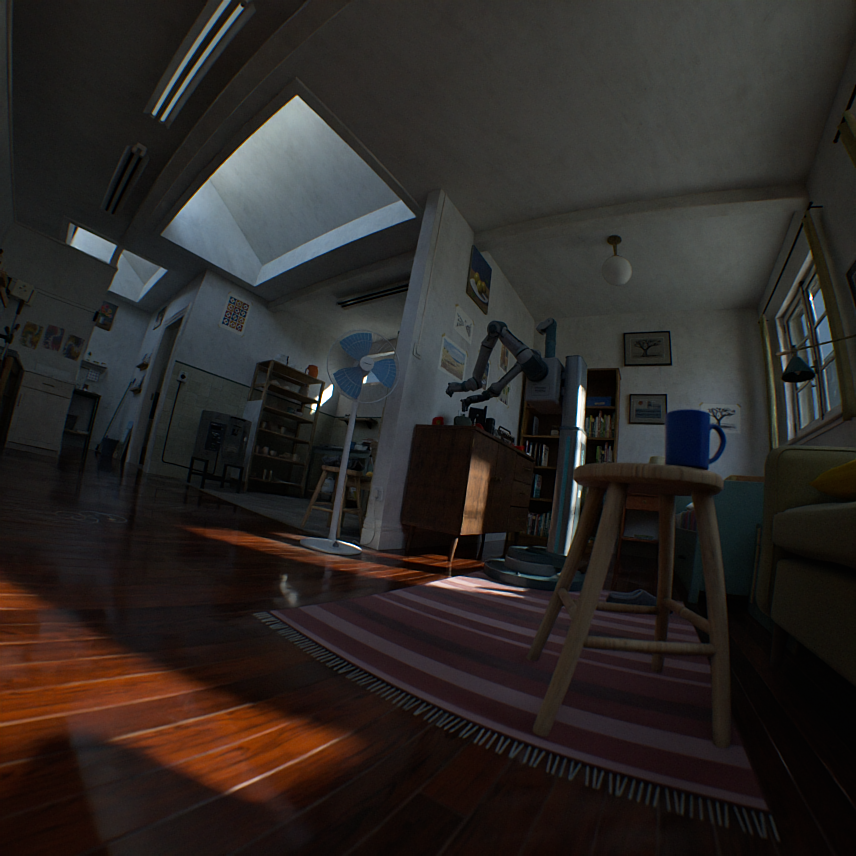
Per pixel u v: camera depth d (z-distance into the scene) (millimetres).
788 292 2075
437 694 550
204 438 3434
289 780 299
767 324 2635
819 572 458
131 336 5218
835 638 360
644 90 1382
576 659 474
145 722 313
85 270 2909
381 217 3118
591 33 1173
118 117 1737
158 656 464
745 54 1011
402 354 2267
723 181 1758
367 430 5462
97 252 4334
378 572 1458
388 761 365
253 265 4289
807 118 1149
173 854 172
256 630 678
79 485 1666
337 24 1290
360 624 834
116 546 920
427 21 1259
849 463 507
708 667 658
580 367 1764
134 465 3963
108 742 259
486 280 3104
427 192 2553
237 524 1878
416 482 2178
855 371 1280
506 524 2517
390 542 2096
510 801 308
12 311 2354
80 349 2973
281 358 4666
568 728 458
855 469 479
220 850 190
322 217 3548
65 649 377
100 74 1394
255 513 2473
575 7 1072
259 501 3352
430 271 2400
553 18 1147
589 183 2154
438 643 788
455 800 307
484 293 3070
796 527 533
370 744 395
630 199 2188
